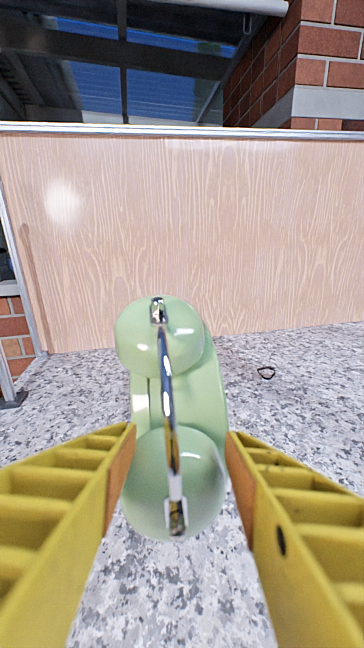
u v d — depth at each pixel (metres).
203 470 0.088
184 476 0.085
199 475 0.087
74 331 0.885
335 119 0.903
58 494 0.056
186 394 0.114
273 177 0.837
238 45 1.501
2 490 0.055
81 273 0.827
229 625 0.246
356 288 1.036
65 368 0.782
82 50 1.421
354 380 0.648
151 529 0.088
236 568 0.288
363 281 1.031
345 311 1.063
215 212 0.840
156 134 0.734
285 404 0.567
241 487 0.068
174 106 2.227
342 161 0.860
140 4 1.270
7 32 1.340
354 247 0.974
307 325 1.052
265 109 1.020
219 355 0.824
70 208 0.762
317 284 0.997
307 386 0.632
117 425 0.092
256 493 0.059
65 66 1.729
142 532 0.089
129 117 2.277
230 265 0.909
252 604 0.259
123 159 0.745
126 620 0.252
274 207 0.870
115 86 1.939
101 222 0.789
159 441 0.093
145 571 0.289
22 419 0.557
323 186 0.876
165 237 0.838
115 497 0.067
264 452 0.076
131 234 0.816
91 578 0.285
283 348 0.854
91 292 0.853
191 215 0.830
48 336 0.875
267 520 0.051
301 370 0.708
